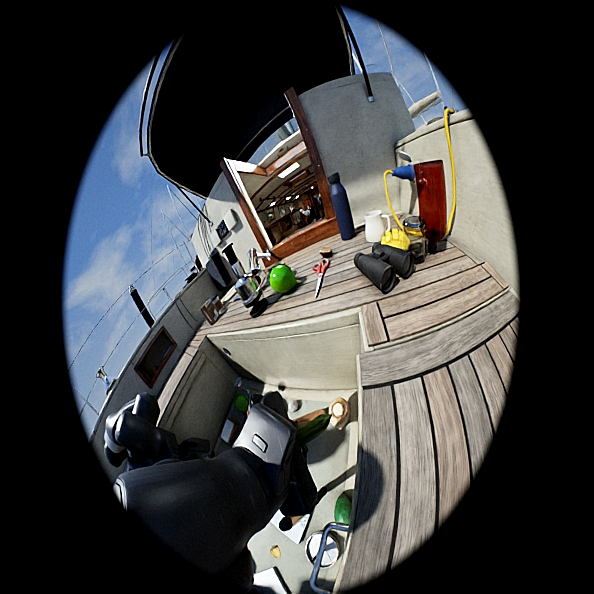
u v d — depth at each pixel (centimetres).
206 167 83.1
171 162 45.7
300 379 53.6
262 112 69.0
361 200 58.7
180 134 35.6
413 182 28.9
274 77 35.7
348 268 37.8
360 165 48.2
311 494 10.3
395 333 16.4
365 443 9.5
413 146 20.3
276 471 7.6
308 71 33.6
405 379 11.3
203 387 57.5
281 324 37.6
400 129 25.5
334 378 44.8
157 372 54.4
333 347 34.5
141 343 47.8
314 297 37.0
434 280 15.5
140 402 13.4
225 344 61.0
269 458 8.5
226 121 56.5
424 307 14.7
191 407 46.6
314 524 14.3
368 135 36.7
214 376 66.5
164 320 70.5
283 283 42.5
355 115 32.9
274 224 338.9
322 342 34.7
